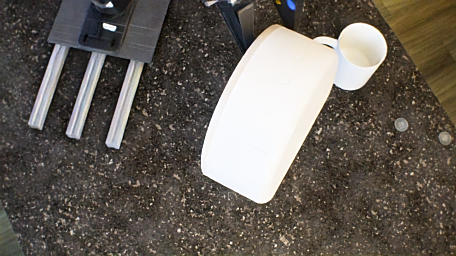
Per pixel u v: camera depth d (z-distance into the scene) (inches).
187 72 36.21
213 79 36.14
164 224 33.25
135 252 32.67
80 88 34.74
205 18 37.43
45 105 34.32
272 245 33.16
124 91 34.78
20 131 34.53
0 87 35.36
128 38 35.62
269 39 22.30
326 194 34.22
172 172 34.22
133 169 34.16
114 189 33.73
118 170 34.10
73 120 34.08
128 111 34.92
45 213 33.07
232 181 23.07
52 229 32.81
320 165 34.76
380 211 34.04
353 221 33.79
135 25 35.92
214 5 37.76
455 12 80.25
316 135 35.33
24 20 36.88
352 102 36.11
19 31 36.62
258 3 37.96
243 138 21.42
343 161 34.90
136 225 33.15
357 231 33.61
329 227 33.62
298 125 21.69
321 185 34.38
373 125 35.70
